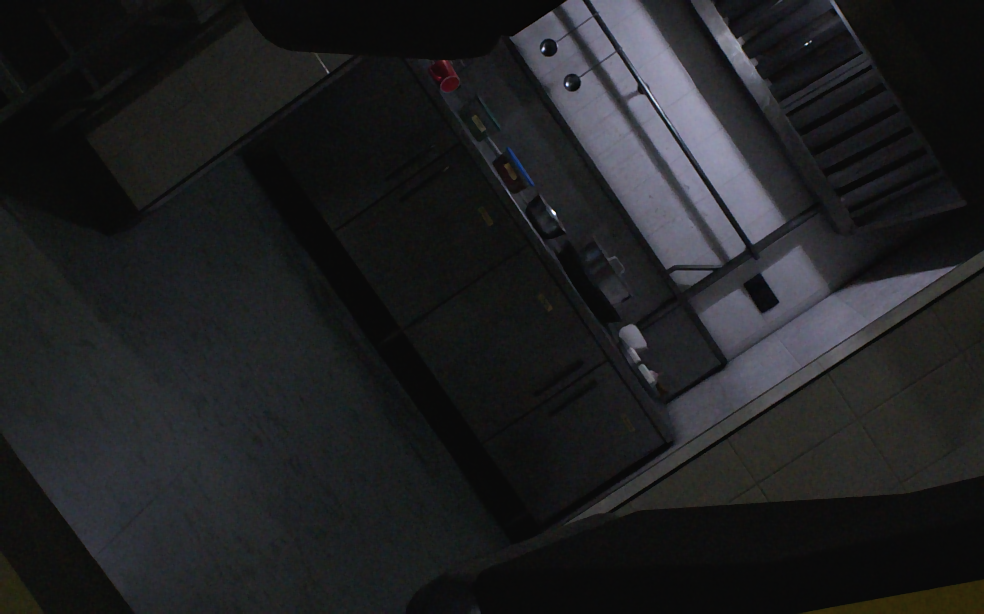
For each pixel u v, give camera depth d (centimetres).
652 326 594.4
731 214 579.2
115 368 309.3
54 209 333.2
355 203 527.2
